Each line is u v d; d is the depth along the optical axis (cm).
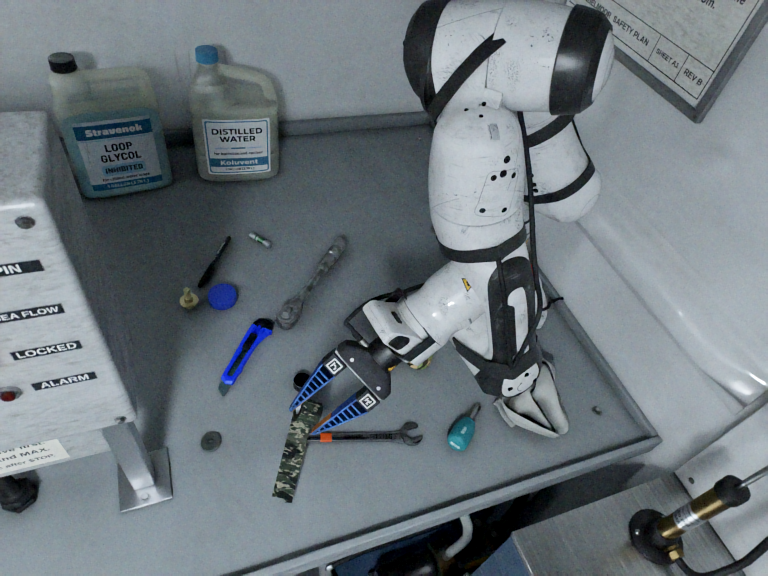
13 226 34.3
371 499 81.1
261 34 121.2
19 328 40.8
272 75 129.3
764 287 71.5
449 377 97.6
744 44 67.6
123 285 101.4
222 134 115.5
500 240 60.7
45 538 71.8
